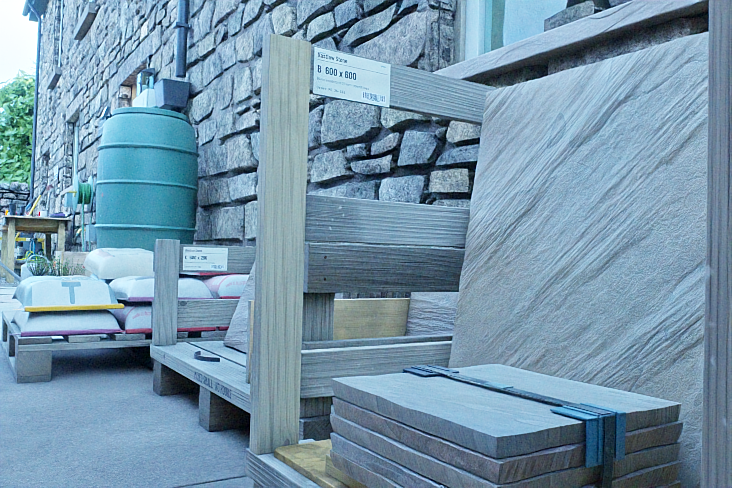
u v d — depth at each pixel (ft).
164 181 11.362
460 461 1.969
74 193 22.417
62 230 25.994
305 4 9.176
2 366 7.568
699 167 2.641
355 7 7.899
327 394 3.413
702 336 2.500
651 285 2.721
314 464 2.877
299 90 3.223
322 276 3.824
